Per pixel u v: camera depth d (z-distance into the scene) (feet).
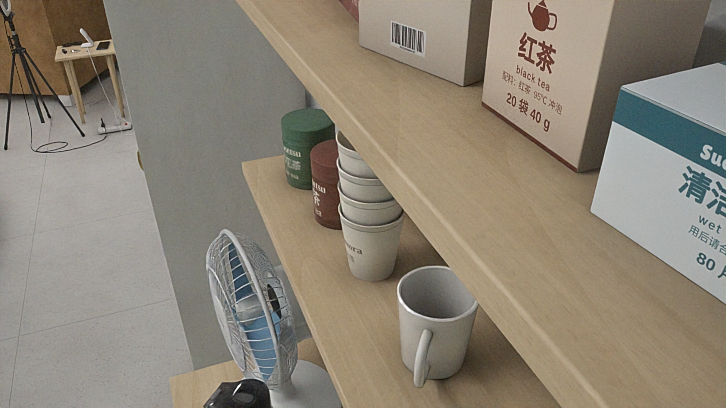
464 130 1.063
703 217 0.670
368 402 1.733
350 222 2.031
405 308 1.676
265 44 3.656
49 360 7.584
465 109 1.141
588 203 0.857
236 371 3.730
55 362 7.556
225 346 4.863
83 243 9.746
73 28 14.389
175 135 3.747
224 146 3.916
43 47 13.779
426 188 0.895
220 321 2.933
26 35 13.657
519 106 1.035
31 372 7.410
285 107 3.934
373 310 2.063
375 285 2.175
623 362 0.602
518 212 0.839
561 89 0.918
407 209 0.939
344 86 1.245
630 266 0.734
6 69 14.239
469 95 1.200
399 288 1.743
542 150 0.997
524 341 0.676
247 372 2.816
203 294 4.496
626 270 0.728
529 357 0.672
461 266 0.794
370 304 2.089
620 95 0.734
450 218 0.827
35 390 7.169
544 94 0.961
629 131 0.736
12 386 7.217
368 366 1.849
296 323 2.954
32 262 9.319
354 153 1.868
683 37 0.862
